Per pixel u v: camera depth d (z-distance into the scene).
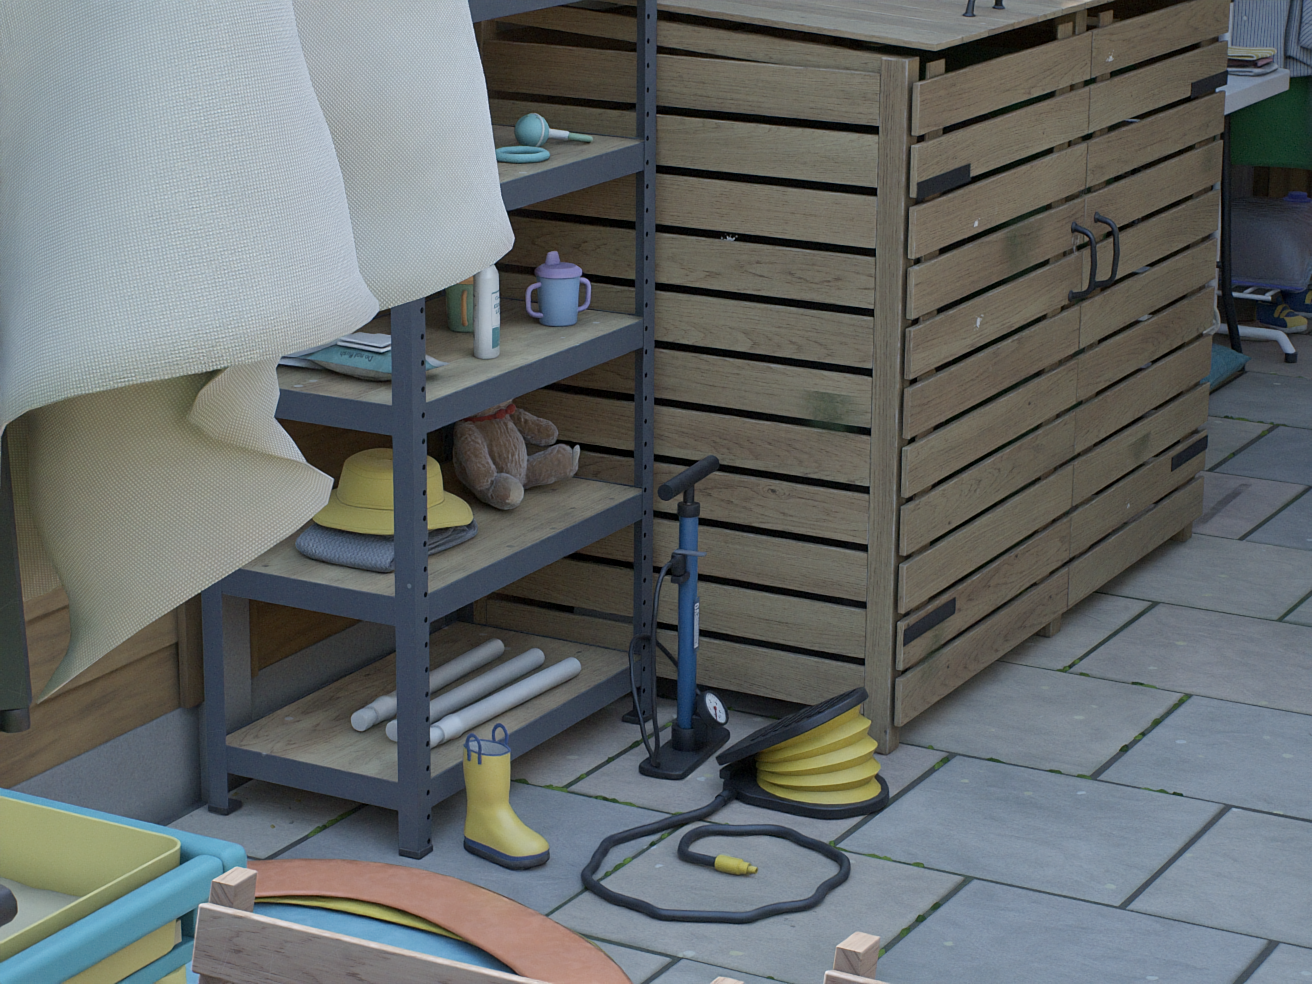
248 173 1.328
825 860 4.677
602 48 5.563
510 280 5.238
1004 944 4.392
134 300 1.304
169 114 1.306
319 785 4.728
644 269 5.022
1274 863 4.682
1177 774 5.035
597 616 5.449
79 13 1.328
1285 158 7.830
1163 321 5.913
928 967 4.318
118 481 1.525
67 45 1.331
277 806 4.869
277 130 1.342
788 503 5.080
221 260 1.321
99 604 1.550
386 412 4.508
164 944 3.445
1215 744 5.165
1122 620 5.790
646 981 4.273
